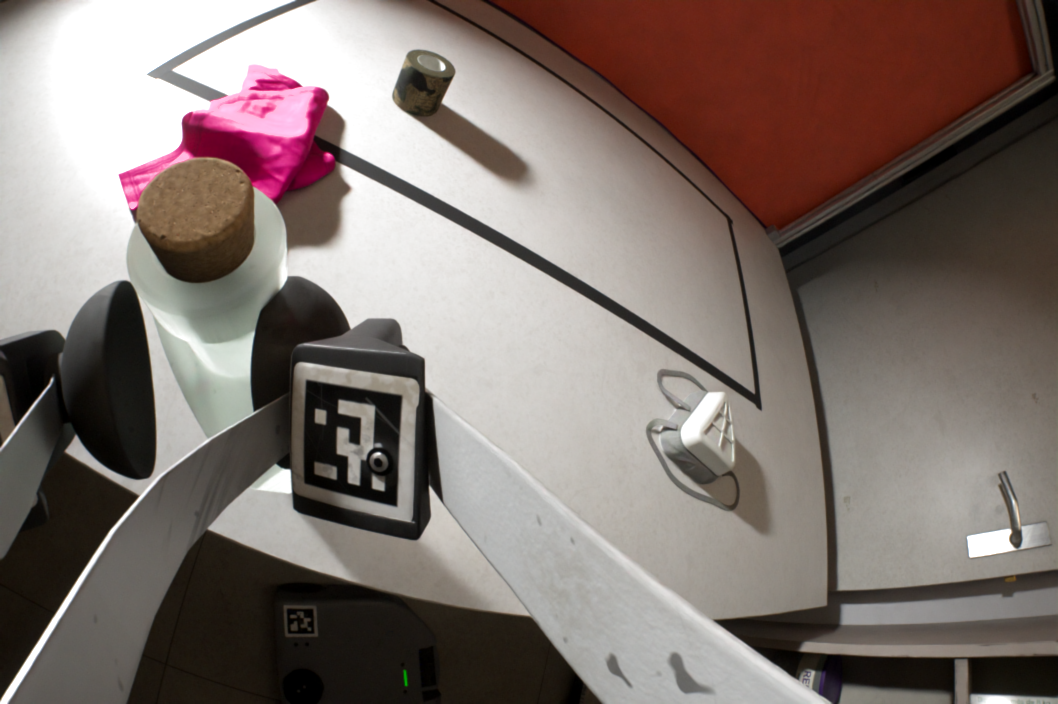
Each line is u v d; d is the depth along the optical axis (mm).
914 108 478
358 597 574
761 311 614
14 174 105
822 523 498
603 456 300
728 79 588
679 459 334
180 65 199
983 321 494
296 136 220
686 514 329
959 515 422
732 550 348
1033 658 232
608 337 356
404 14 394
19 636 234
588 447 296
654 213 511
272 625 554
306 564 163
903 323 676
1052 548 254
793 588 393
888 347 695
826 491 699
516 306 309
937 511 463
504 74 452
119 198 154
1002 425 406
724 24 497
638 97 665
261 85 229
